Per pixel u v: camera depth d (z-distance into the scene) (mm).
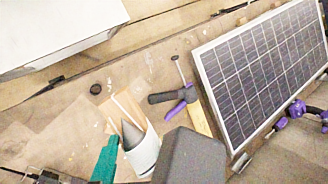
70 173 472
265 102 767
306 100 1078
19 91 1067
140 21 1429
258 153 851
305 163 726
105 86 514
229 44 668
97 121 504
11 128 415
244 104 705
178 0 1594
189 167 58
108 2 517
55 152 456
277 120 906
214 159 62
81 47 1096
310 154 754
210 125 698
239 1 1964
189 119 651
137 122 210
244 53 707
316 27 981
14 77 747
